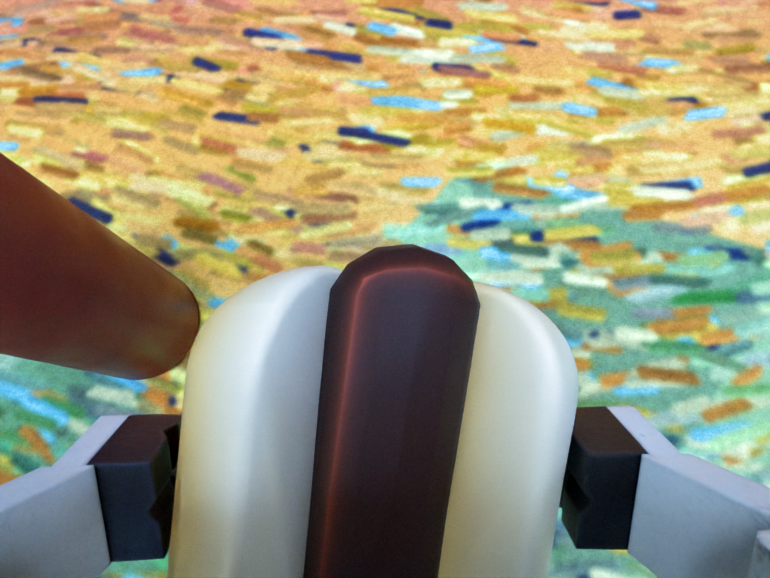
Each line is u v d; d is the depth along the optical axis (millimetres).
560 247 261
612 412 90
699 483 71
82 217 168
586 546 83
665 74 287
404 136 282
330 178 276
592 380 242
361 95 290
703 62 289
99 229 177
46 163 285
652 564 79
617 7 301
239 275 262
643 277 255
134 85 297
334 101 290
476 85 290
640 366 243
